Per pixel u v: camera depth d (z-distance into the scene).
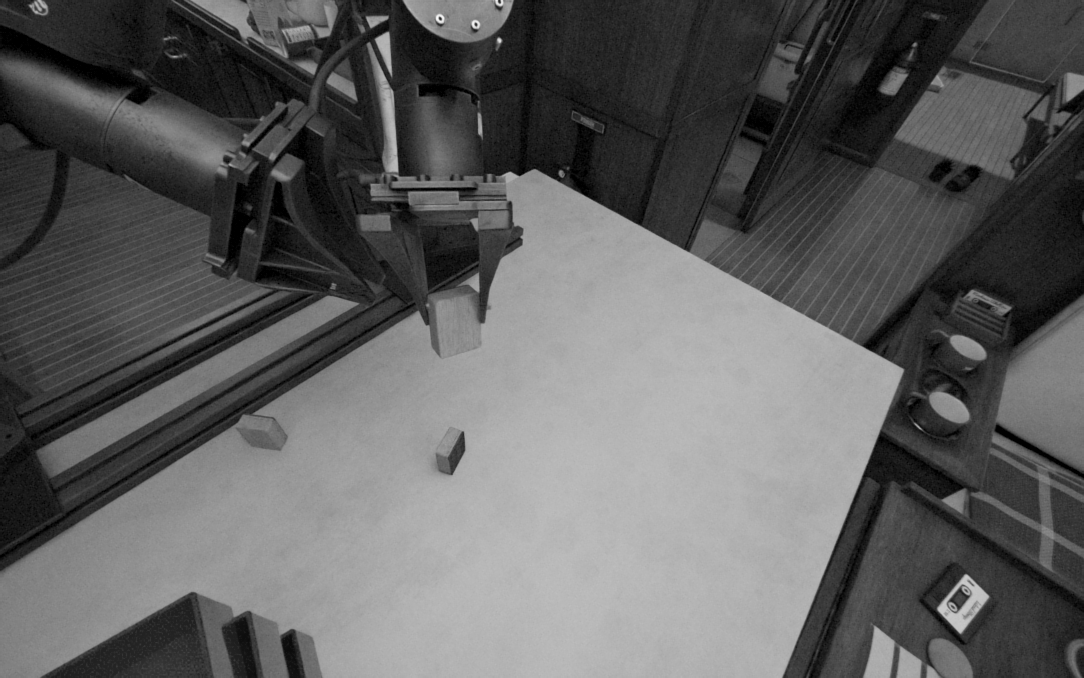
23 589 0.441
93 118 0.231
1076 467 1.118
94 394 0.544
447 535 0.506
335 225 0.318
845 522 0.774
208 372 0.620
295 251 0.299
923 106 4.098
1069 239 1.042
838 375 0.710
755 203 2.401
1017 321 1.186
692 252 2.371
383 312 0.666
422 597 0.465
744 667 0.448
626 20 1.084
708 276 0.844
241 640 0.342
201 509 0.503
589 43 1.179
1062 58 4.681
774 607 0.486
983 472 0.895
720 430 0.626
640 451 0.595
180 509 0.501
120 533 0.481
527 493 0.545
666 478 0.573
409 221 0.321
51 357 1.640
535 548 0.505
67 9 0.201
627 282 0.814
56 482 0.471
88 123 0.232
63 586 0.446
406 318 0.714
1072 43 4.590
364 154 1.335
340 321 0.647
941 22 2.604
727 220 2.599
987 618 0.661
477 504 0.532
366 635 0.440
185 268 1.991
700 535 0.529
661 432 0.616
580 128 1.334
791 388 0.685
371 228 0.261
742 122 1.541
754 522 0.545
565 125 1.372
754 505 0.559
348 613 0.450
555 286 0.792
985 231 1.130
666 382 0.673
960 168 3.308
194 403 0.544
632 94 1.172
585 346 0.706
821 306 2.173
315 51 1.332
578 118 1.319
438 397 0.623
